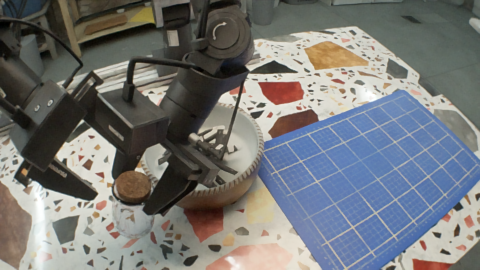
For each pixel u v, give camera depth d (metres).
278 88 0.682
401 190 0.479
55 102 0.208
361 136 0.571
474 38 2.927
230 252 0.414
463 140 0.565
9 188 0.474
